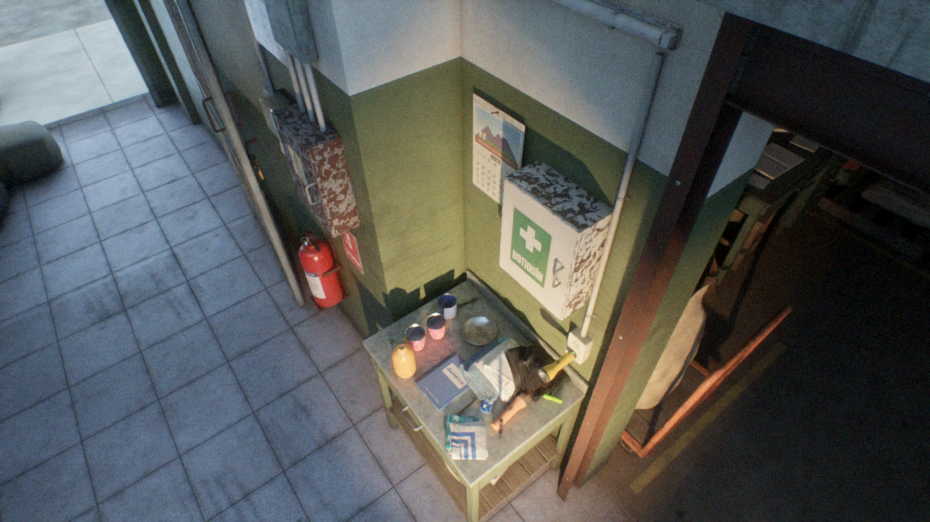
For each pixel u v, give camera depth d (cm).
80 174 424.4
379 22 136.9
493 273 212.6
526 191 141.9
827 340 299.1
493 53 147.0
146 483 248.1
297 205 279.7
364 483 247.0
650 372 185.1
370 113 152.4
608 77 117.4
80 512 238.9
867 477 244.3
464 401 191.7
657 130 113.1
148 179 417.8
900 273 334.2
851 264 340.4
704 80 87.8
